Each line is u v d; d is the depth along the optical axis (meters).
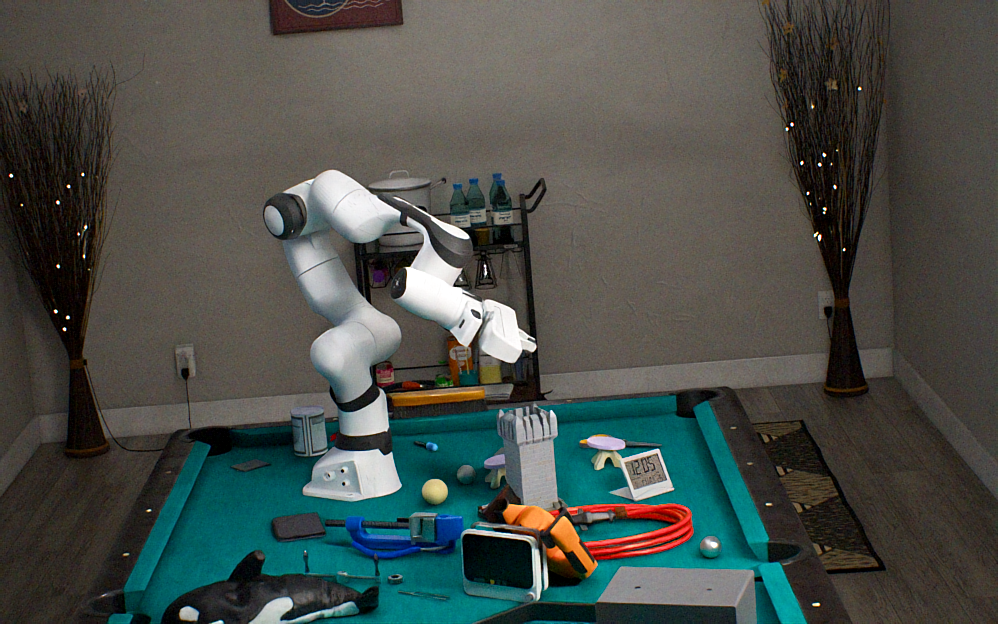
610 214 8.007
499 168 7.968
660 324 8.098
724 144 7.955
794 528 3.993
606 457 4.634
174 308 8.070
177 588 4.051
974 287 6.663
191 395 8.141
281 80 7.892
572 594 3.839
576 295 8.072
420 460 4.807
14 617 6.174
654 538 4.119
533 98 7.914
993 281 6.397
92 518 7.109
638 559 4.003
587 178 7.978
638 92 7.912
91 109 7.874
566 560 3.886
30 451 7.967
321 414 4.911
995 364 6.458
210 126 7.926
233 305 8.069
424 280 4.153
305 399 8.134
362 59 7.878
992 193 6.319
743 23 7.862
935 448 7.128
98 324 8.080
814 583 3.681
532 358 8.035
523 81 7.900
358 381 4.489
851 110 7.777
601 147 7.954
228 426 5.082
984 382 6.629
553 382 8.128
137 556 4.142
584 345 8.113
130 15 7.838
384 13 7.821
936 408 7.351
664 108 7.925
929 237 7.304
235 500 4.608
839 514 6.480
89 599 3.896
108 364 8.113
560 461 4.707
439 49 7.873
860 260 8.052
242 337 8.095
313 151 7.949
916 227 7.519
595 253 8.038
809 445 7.255
